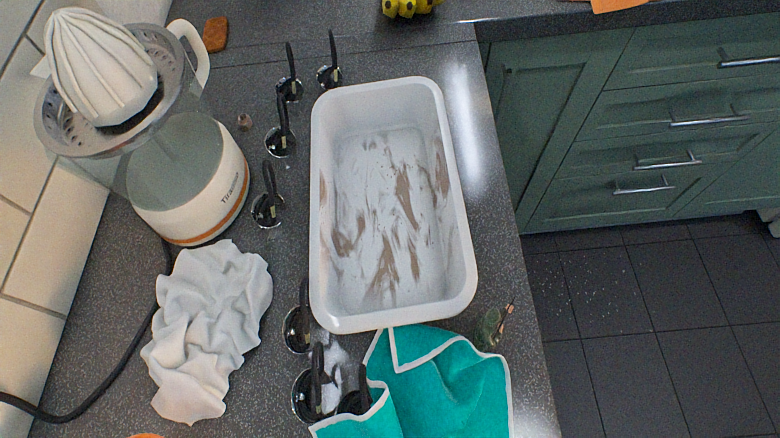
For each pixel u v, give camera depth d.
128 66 0.295
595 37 0.642
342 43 0.576
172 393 0.331
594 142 0.884
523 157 0.926
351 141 0.484
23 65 0.375
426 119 0.470
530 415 0.342
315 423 0.329
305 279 0.340
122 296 0.418
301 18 0.609
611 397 1.164
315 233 0.368
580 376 1.195
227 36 0.600
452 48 0.557
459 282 0.357
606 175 1.006
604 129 0.847
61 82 0.285
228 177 0.409
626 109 0.808
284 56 0.572
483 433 0.334
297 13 0.615
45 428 0.363
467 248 0.352
